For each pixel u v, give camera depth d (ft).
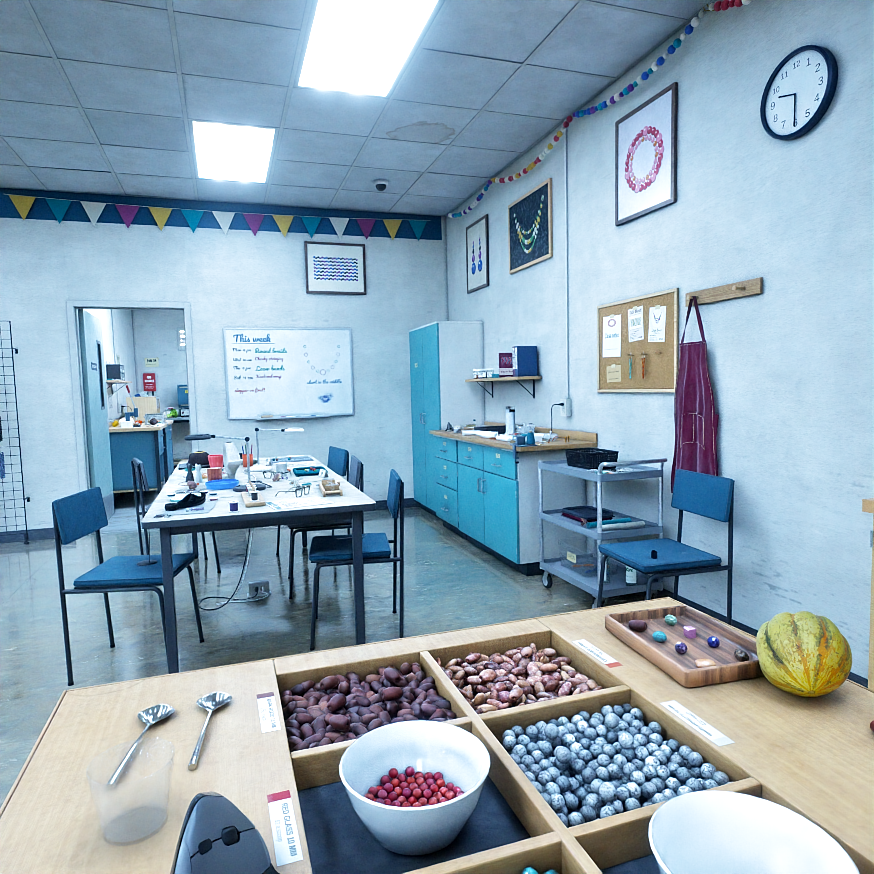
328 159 16.064
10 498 18.148
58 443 18.436
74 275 18.266
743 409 9.655
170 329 33.368
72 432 18.531
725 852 1.669
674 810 1.675
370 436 21.372
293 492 10.747
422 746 2.094
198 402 19.570
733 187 9.622
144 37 10.367
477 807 1.985
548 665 2.713
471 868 1.586
